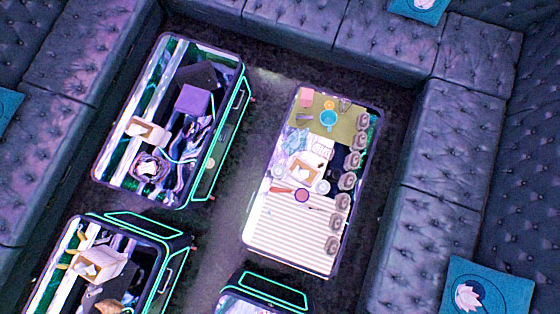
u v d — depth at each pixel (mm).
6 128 1800
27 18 1831
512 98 1843
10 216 1686
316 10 1977
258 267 2025
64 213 2083
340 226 1426
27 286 1983
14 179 1735
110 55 1913
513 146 1701
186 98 1639
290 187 1546
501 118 1806
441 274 1615
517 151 1648
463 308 1422
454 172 1740
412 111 2149
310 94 1460
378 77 2302
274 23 1969
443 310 1529
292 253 1475
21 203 1715
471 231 1663
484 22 1952
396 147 2205
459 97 1840
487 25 1951
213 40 2403
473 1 1865
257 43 2396
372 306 1584
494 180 1736
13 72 1854
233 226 2084
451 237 1659
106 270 1382
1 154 1767
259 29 2153
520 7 1792
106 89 1957
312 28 1944
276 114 2264
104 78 1907
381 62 1935
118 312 1396
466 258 1631
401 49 1923
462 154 1767
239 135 2229
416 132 1812
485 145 1773
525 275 1335
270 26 1991
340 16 1970
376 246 1903
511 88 1847
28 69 1933
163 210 2110
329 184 1528
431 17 1879
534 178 1475
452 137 1780
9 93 1751
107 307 1386
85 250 1407
